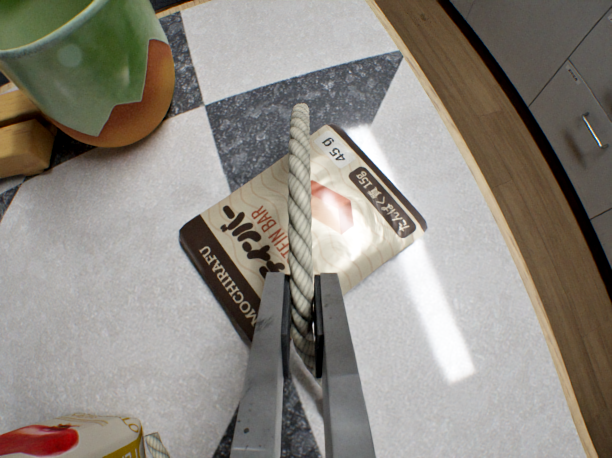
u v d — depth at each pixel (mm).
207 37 246
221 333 185
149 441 159
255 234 185
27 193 211
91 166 216
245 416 81
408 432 169
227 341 184
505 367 177
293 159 138
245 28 247
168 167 214
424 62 1401
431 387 175
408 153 215
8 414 168
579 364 1036
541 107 1159
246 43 243
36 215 206
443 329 184
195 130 221
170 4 1536
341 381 92
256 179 199
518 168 1255
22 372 176
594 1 778
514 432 165
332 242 183
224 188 209
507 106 1339
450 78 1377
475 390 174
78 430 121
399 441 167
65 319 186
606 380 1012
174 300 190
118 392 175
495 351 180
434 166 212
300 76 232
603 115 898
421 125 221
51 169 216
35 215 206
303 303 130
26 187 213
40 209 207
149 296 191
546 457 160
